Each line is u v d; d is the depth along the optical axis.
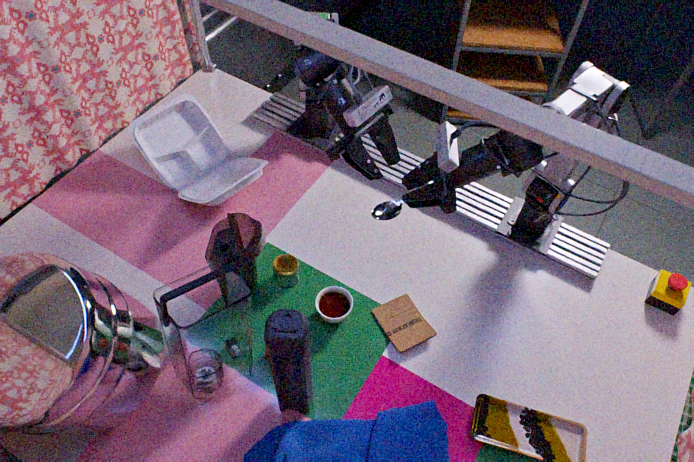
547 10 2.543
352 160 0.965
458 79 0.575
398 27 3.216
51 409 0.839
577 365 1.197
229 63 2.391
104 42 1.370
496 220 1.380
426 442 1.068
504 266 1.338
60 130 1.375
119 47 1.418
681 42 3.265
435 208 1.432
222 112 1.603
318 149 1.520
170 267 1.291
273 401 1.120
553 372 1.185
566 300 1.290
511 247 1.372
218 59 2.316
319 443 1.066
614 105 1.023
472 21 2.464
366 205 1.427
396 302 1.261
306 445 1.067
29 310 0.848
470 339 1.221
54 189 1.409
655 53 3.189
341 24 3.207
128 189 1.420
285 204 1.416
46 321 0.844
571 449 1.086
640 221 2.454
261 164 1.354
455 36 2.762
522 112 0.550
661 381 1.185
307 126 1.513
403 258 1.337
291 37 0.623
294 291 1.270
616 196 2.534
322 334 1.211
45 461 1.034
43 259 0.903
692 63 2.405
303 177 1.473
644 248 2.368
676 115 2.882
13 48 1.173
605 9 3.431
